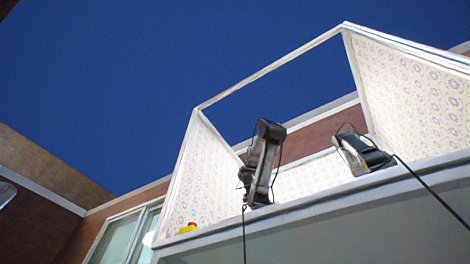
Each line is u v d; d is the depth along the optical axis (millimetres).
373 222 562
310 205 517
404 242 618
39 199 3213
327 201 501
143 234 2587
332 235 613
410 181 437
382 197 443
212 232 629
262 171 738
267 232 550
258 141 850
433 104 775
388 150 1433
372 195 456
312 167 1704
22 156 7669
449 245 613
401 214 534
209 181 1259
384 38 843
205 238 626
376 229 583
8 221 2848
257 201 731
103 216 3229
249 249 689
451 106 697
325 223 575
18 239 2857
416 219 544
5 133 7554
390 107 1114
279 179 1807
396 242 620
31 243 2944
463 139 722
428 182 420
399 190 436
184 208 956
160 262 676
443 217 533
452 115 713
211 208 1150
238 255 720
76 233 3321
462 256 648
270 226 537
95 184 9506
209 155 1409
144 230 2634
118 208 3145
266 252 698
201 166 1254
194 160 1214
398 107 1031
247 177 922
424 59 665
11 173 3073
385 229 581
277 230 541
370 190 466
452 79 640
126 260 2277
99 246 2733
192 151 1239
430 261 680
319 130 2013
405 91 905
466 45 1802
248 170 972
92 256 2659
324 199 510
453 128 740
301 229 600
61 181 8378
